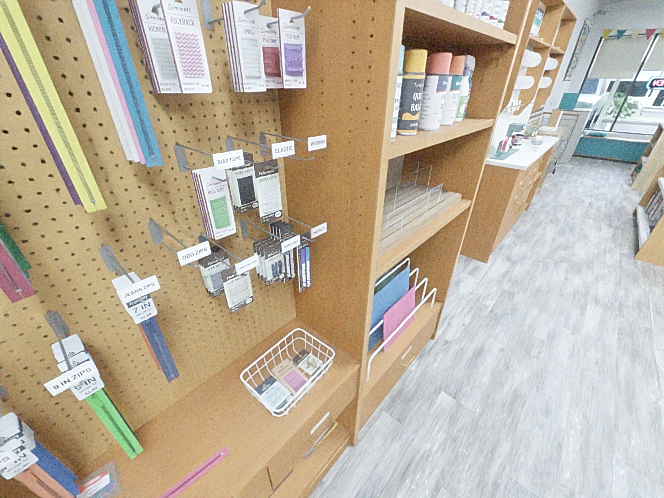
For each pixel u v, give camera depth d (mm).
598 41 5907
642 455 1299
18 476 494
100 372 685
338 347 1074
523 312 2100
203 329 870
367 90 598
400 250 959
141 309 550
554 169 5218
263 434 810
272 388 925
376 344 1426
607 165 5837
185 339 834
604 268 2603
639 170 4776
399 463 1266
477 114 1213
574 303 2189
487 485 1199
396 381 1589
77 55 475
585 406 1494
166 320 767
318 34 625
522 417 1443
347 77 617
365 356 1010
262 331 1081
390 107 593
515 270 2567
